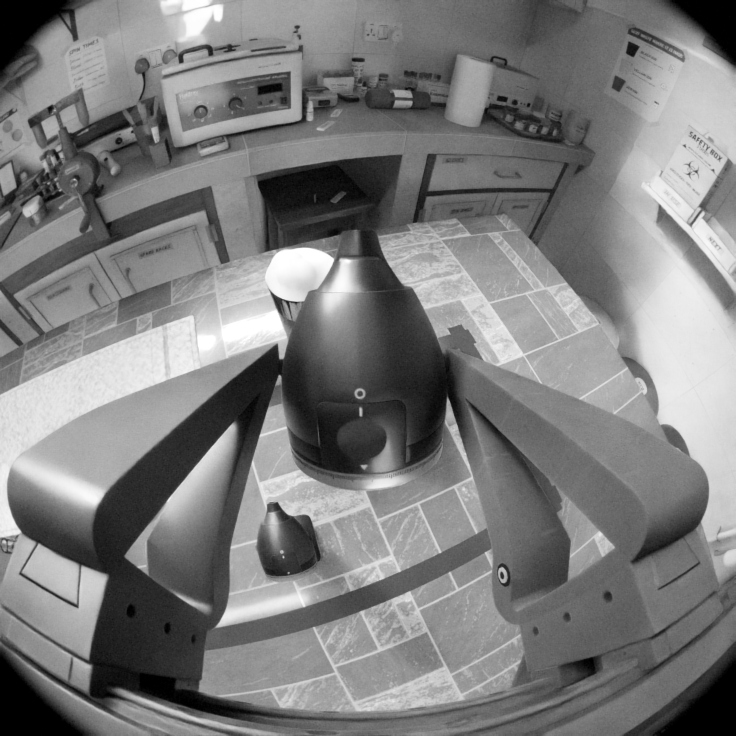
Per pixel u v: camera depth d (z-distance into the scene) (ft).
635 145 2.563
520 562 0.195
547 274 2.329
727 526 2.237
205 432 0.176
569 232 4.206
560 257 4.558
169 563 0.177
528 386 0.226
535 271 2.324
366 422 0.250
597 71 2.403
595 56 2.272
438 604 1.188
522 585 0.192
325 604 1.157
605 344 2.038
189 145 2.063
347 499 1.410
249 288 1.963
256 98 1.909
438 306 2.022
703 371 2.672
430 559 1.296
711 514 2.550
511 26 2.758
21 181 2.002
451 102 2.510
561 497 1.470
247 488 1.383
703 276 2.393
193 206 2.343
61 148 1.572
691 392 2.895
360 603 1.173
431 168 2.986
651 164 2.489
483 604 1.189
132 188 1.790
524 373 1.836
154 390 0.177
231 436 0.244
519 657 1.034
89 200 1.600
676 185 2.041
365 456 0.259
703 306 2.501
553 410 0.186
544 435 0.175
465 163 3.051
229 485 0.216
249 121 2.061
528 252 2.439
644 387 3.131
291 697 0.893
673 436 2.849
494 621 1.143
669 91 1.701
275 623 1.084
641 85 1.986
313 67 2.878
